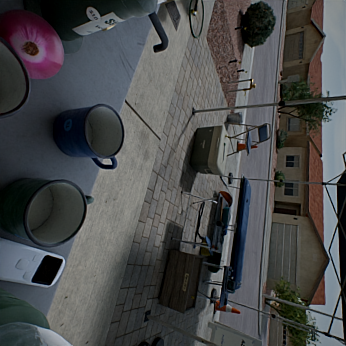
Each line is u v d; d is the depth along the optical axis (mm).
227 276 2871
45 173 338
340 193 3707
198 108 2874
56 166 354
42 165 333
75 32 318
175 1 2178
